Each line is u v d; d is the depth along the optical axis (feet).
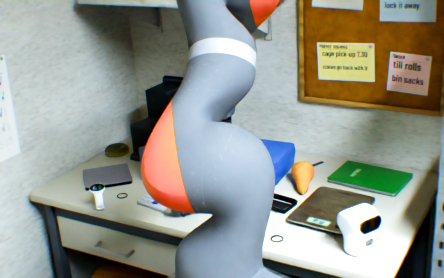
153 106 7.013
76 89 6.810
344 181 6.063
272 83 6.807
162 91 6.894
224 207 3.640
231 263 3.780
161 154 3.670
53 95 6.519
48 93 6.453
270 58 6.710
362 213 4.820
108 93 7.290
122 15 7.319
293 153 6.433
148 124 6.868
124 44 7.424
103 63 7.141
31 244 6.535
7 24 5.871
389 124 6.320
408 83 6.026
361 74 6.225
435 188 5.901
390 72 6.074
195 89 3.811
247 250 3.787
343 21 6.129
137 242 5.943
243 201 3.619
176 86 7.040
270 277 3.913
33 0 6.108
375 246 4.956
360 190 5.954
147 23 7.333
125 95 7.574
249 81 3.966
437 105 5.974
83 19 6.756
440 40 5.746
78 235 6.332
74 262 7.172
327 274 4.987
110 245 6.148
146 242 5.883
